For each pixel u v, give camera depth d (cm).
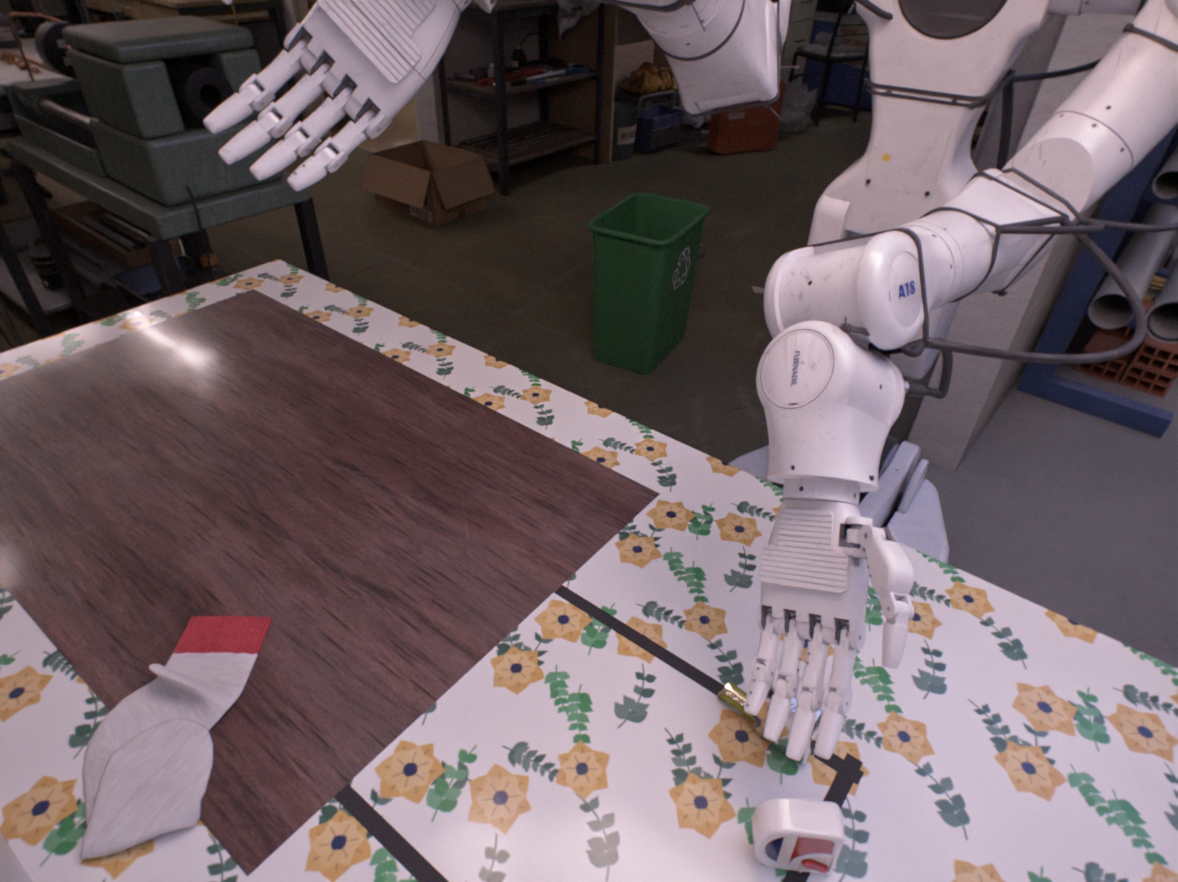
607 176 431.2
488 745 58.4
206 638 65.7
